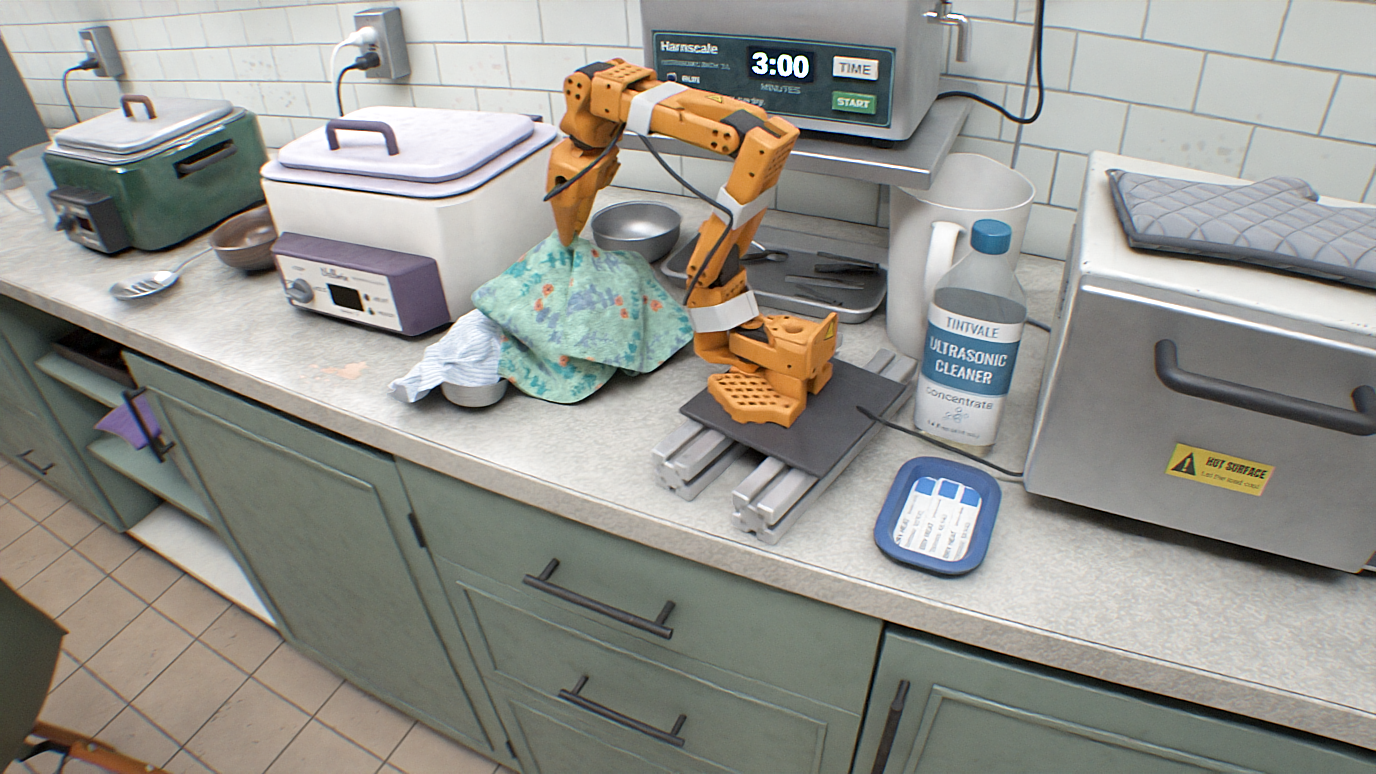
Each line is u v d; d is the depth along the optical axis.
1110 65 0.827
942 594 0.566
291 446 0.897
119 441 1.557
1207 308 0.467
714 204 0.584
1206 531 0.546
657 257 0.999
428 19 1.195
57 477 1.711
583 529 0.709
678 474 0.646
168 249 1.147
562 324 0.736
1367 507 0.473
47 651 0.884
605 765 1.032
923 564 0.572
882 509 0.620
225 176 1.180
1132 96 0.834
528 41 1.143
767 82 0.715
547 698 0.976
